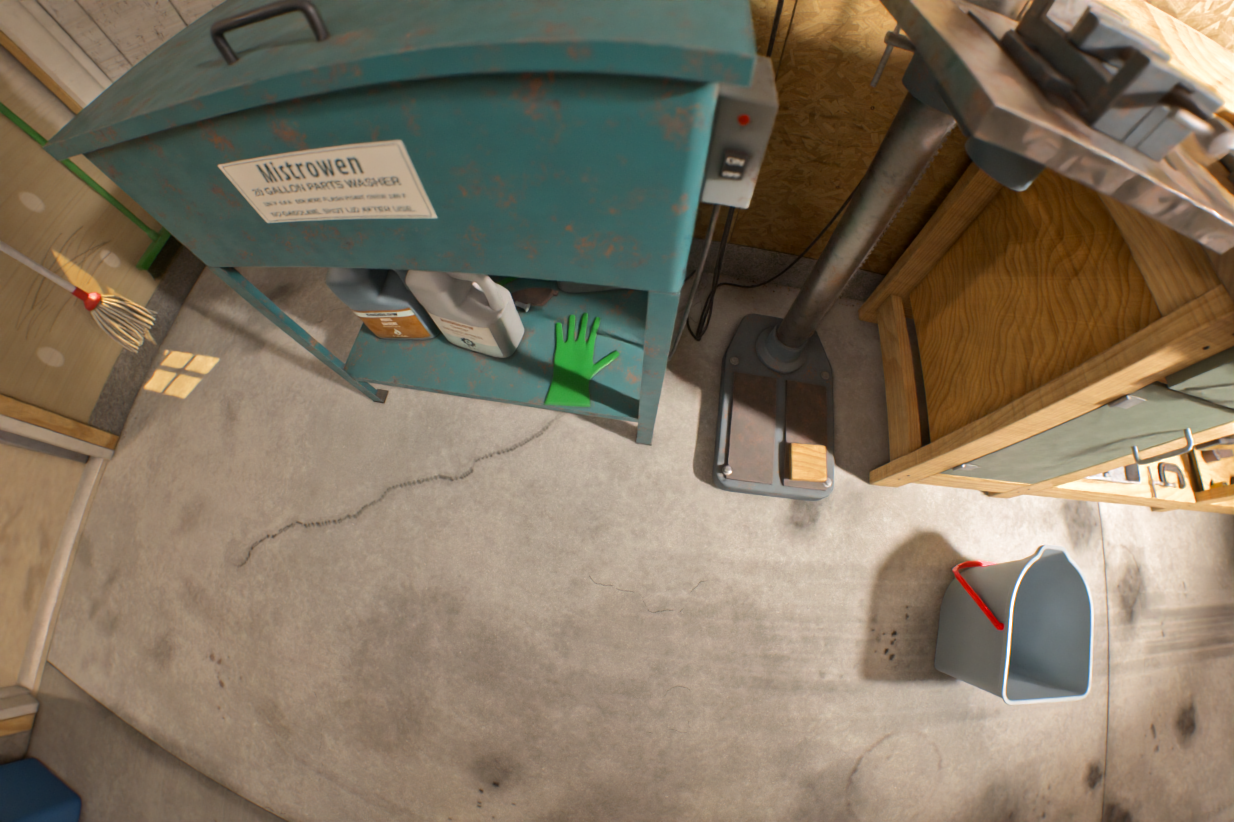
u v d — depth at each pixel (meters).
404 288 0.832
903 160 0.485
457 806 0.717
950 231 0.804
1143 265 0.334
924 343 0.951
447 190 0.359
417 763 0.752
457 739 0.783
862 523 0.979
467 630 0.883
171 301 1.190
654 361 0.639
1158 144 0.161
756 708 0.821
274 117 0.269
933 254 0.884
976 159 0.307
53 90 0.570
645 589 0.928
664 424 1.075
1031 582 0.803
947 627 0.836
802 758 0.769
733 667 0.859
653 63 0.216
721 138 0.315
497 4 0.239
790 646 0.874
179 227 0.413
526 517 0.986
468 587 0.921
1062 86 0.183
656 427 1.072
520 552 0.955
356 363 0.943
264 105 0.256
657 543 0.967
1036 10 0.196
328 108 0.267
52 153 0.249
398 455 1.036
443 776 0.744
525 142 0.303
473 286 0.811
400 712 0.798
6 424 0.644
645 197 0.346
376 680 0.824
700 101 0.253
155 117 0.233
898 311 1.039
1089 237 0.452
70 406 0.840
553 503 0.999
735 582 0.933
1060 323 0.521
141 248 1.013
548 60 0.220
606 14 0.224
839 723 0.797
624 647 0.878
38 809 0.469
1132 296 0.382
